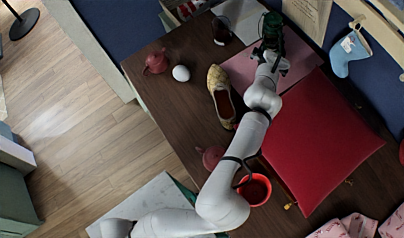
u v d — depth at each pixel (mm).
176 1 1734
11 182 1847
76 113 2311
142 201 1189
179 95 1192
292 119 938
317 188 864
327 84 986
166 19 1683
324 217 915
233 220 614
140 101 1868
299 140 906
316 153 881
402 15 478
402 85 788
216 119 1125
